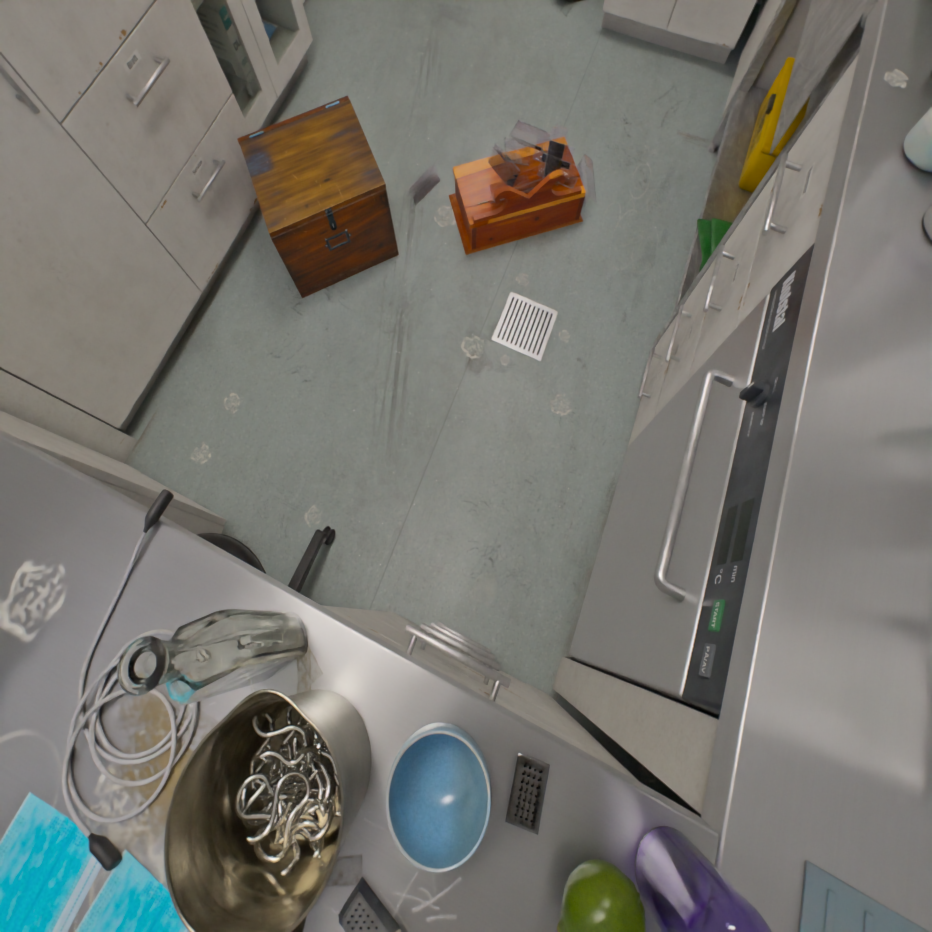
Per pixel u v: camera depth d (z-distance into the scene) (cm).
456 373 149.2
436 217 166.4
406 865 37.1
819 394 47.7
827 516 44.2
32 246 102.3
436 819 36.3
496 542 134.4
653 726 59.2
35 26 91.9
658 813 37.8
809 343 49.7
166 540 44.5
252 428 145.1
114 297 122.4
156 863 37.4
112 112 108.7
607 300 155.9
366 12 195.6
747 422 60.0
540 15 193.7
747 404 61.8
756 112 150.8
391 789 33.8
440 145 175.7
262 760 36.6
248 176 152.1
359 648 41.6
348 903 35.8
